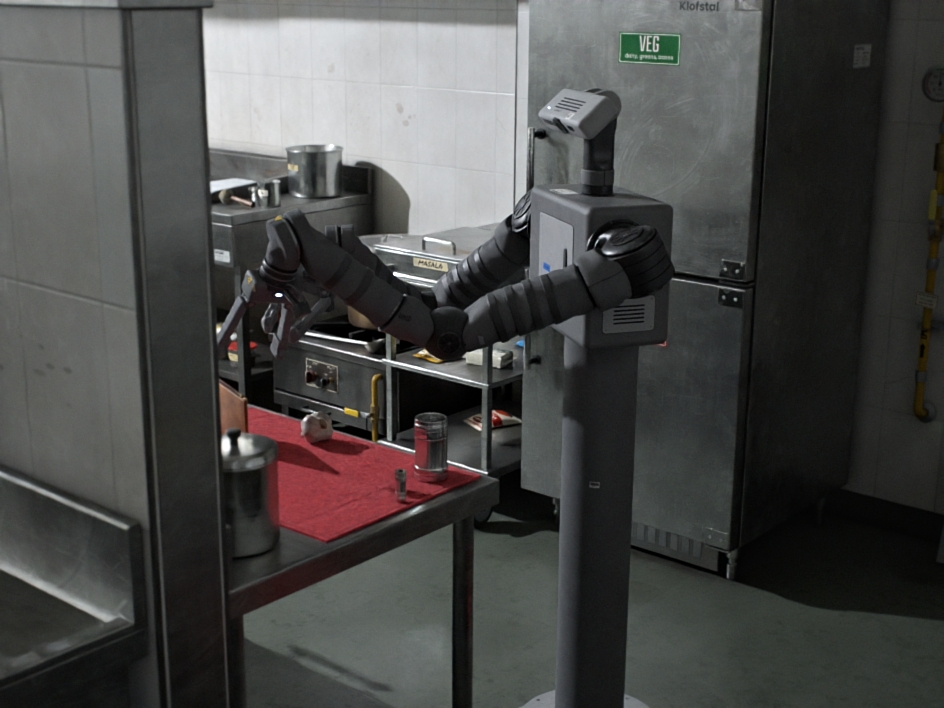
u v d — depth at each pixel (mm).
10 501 1983
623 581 2842
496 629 3717
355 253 2831
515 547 4254
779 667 3520
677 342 3850
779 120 3645
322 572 2093
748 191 3608
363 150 5605
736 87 3570
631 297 2443
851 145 4005
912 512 4337
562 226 2624
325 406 5028
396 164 5499
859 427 4398
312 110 5753
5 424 1994
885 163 4164
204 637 1899
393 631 3702
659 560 4165
